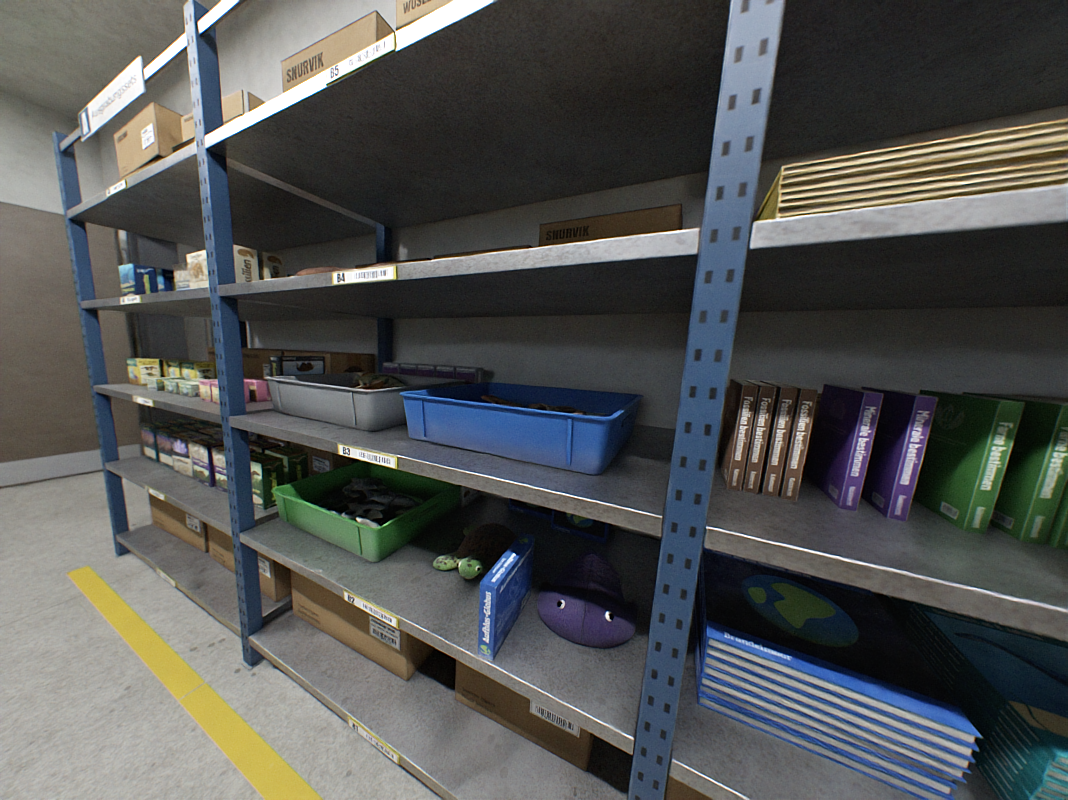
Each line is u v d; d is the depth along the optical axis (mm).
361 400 654
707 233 308
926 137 572
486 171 729
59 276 1898
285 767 671
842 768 381
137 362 1196
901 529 346
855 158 325
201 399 954
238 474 797
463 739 648
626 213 620
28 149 1943
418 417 603
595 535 820
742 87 285
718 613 473
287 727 741
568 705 440
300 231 1158
